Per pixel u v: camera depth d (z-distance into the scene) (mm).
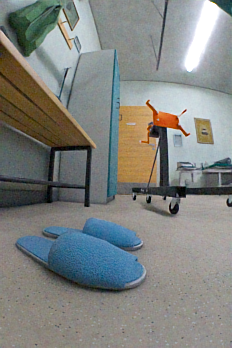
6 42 152
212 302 86
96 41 1913
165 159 1321
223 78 2548
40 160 922
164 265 199
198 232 358
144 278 160
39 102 423
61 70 1028
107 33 1889
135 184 2981
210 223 442
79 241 187
